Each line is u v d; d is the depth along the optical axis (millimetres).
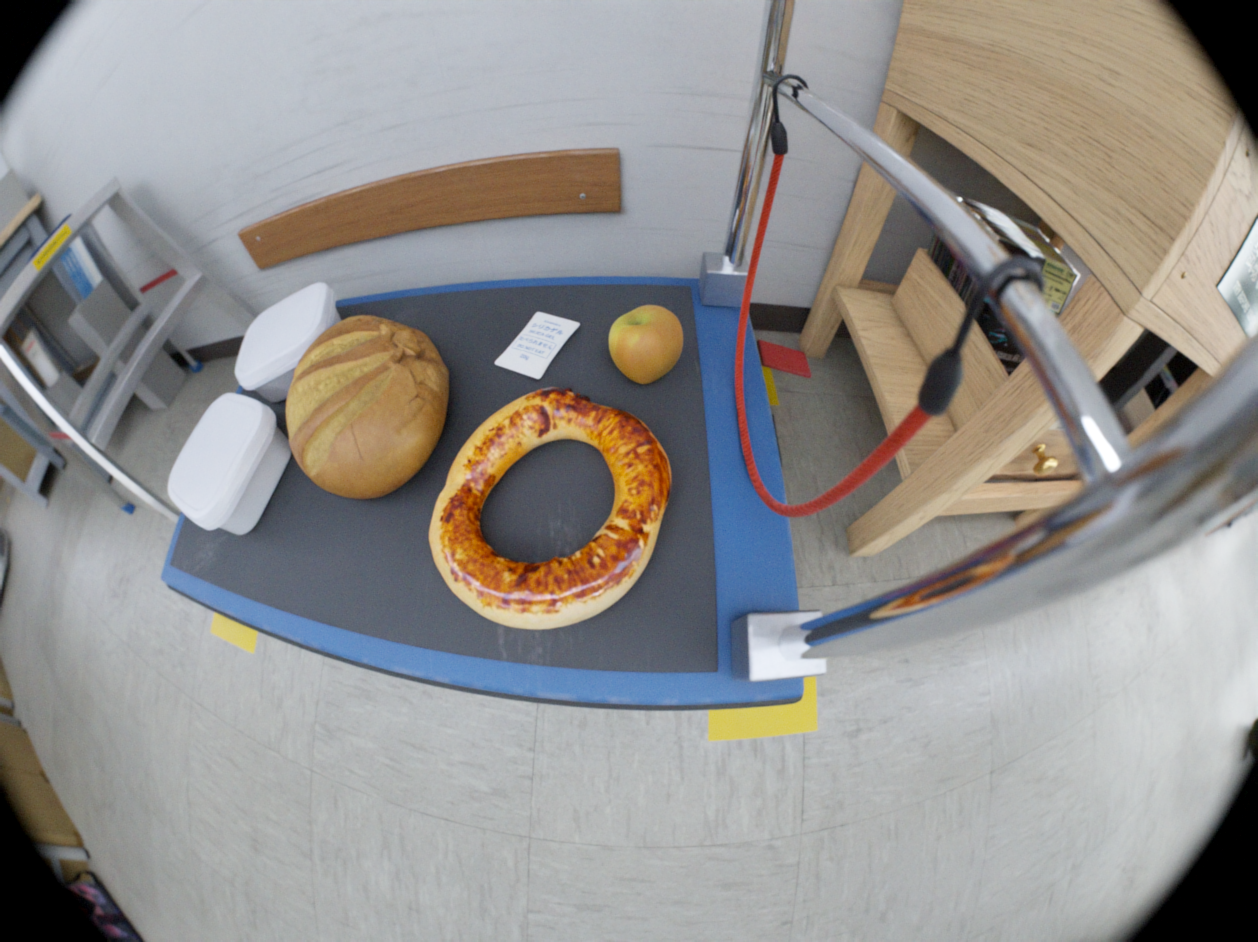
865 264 466
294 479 345
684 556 303
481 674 260
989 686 346
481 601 257
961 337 93
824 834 289
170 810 206
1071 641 344
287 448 350
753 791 329
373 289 609
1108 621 338
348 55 271
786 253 536
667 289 468
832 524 487
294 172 393
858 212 409
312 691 377
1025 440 213
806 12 243
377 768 336
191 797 239
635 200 486
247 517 300
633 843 304
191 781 256
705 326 435
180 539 303
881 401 406
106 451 599
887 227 465
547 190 459
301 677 384
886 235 477
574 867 288
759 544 307
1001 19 94
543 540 313
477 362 414
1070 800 200
